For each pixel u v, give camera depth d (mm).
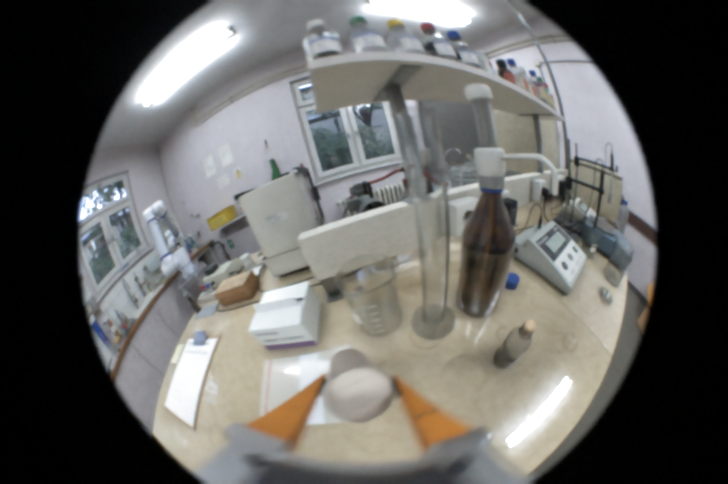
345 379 100
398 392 93
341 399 91
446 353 215
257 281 526
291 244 489
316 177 1971
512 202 311
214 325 362
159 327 559
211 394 154
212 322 376
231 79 918
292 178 411
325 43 122
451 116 1745
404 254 491
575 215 317
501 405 103
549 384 79
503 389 123
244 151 1522
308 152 1811
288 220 457
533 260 269
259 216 429
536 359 128
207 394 150
